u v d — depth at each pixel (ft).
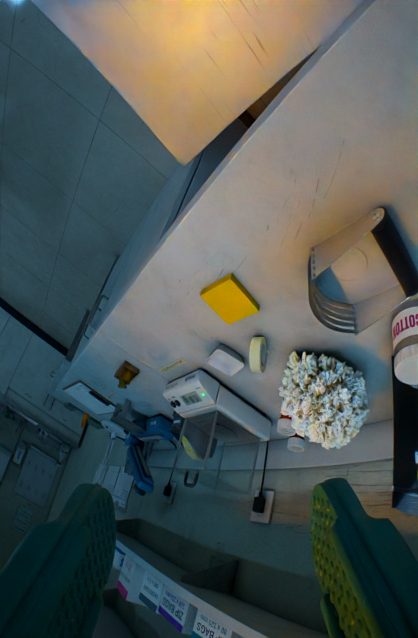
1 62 3.989
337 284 1.369
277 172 1.090
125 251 5.258
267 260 1.423
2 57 3.918
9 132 5.076
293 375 1.726
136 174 5.054
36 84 4.202
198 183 2.715
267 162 1.076
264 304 1.652
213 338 2.067
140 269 1.898
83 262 7.466
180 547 3.595
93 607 0.240
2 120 4.895
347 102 0.818
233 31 1.182
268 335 1.839
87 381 3.812
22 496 11.226
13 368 10.712
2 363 10.502
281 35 1.128
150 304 2.025
